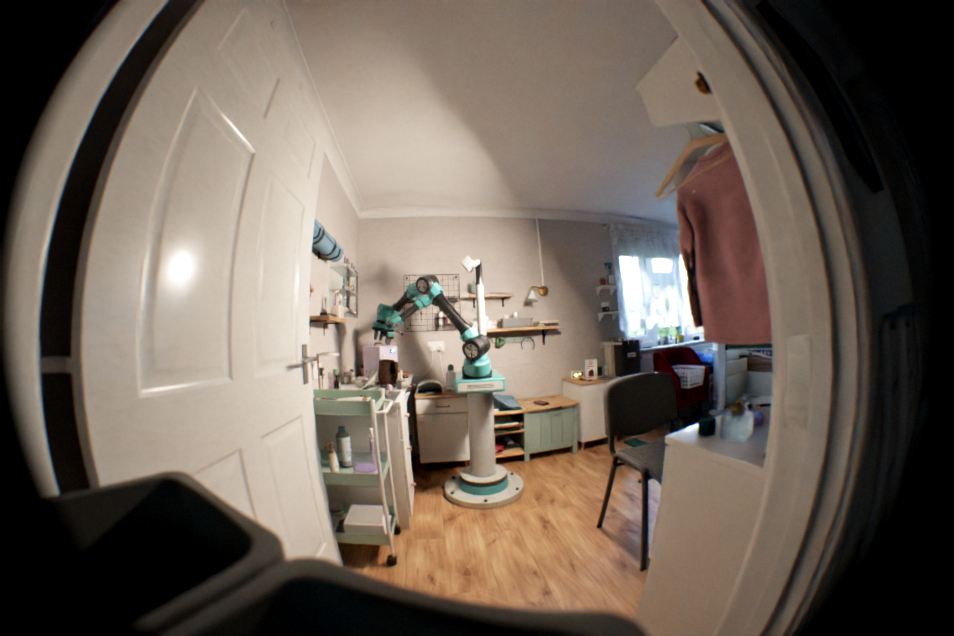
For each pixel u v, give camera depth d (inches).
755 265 21.25
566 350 112.29
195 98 14.05
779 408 8.98
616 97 51.00
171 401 13.85
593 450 91.61
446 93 52.26
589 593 30.16
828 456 5.64
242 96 20.14
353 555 41.57
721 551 14.77
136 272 11.36
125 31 5.26
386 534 41.38
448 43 39.19
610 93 50.06
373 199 98.66
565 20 33.41
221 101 17.24
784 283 9.00
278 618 4.44
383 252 106.89
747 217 21.77
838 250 6.02
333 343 74.83
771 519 7.49
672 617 16.54
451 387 93.35
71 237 7.84
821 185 6.32
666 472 24.92
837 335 6.18
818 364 6.81
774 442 8.88
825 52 17.64
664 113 23.29
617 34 34.46
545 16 33.06
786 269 8.84
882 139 15.91
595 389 94.95
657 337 125.19
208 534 8.10
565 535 47.60
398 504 53.49
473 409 72.18
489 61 43.87
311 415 40.25
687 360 101.63
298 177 37.20
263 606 4.26
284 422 31.53
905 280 12.11
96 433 6.82
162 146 11.98
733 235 23.65
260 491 22.76
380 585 6.02
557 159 78.73
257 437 24.86
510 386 107.66
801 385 7.78
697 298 30.03
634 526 45.29
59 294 7.11
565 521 52.78
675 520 21.69
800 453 7.11
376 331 75.17
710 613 12.54
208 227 19.15
